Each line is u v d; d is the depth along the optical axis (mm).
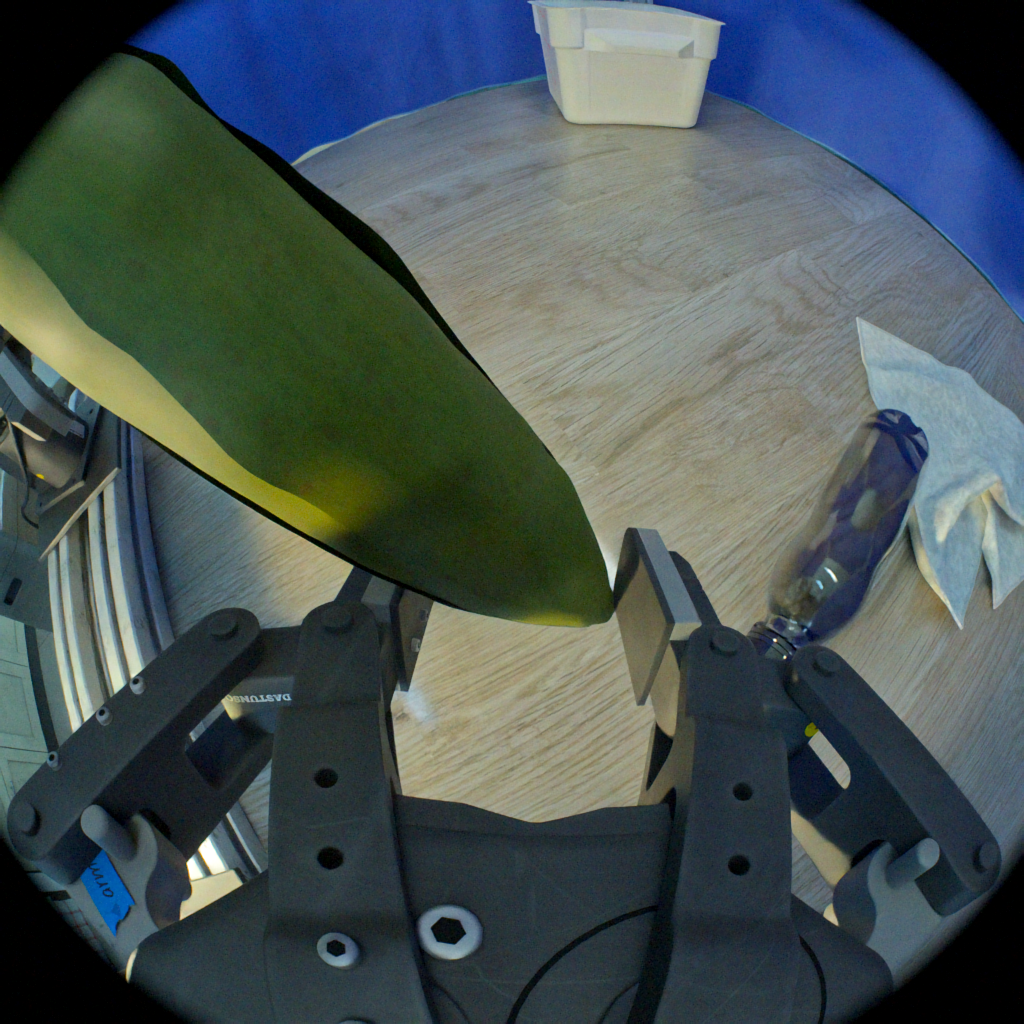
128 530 231
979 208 247
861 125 335
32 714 856
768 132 431
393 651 75
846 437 240
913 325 273
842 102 328
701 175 364
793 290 290
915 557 202
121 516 229
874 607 200
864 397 249
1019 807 109
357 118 480
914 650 186
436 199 370
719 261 305
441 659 216
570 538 76
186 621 234
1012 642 168
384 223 362
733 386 259
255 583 239
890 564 207
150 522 265
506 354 282
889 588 202
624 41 288
